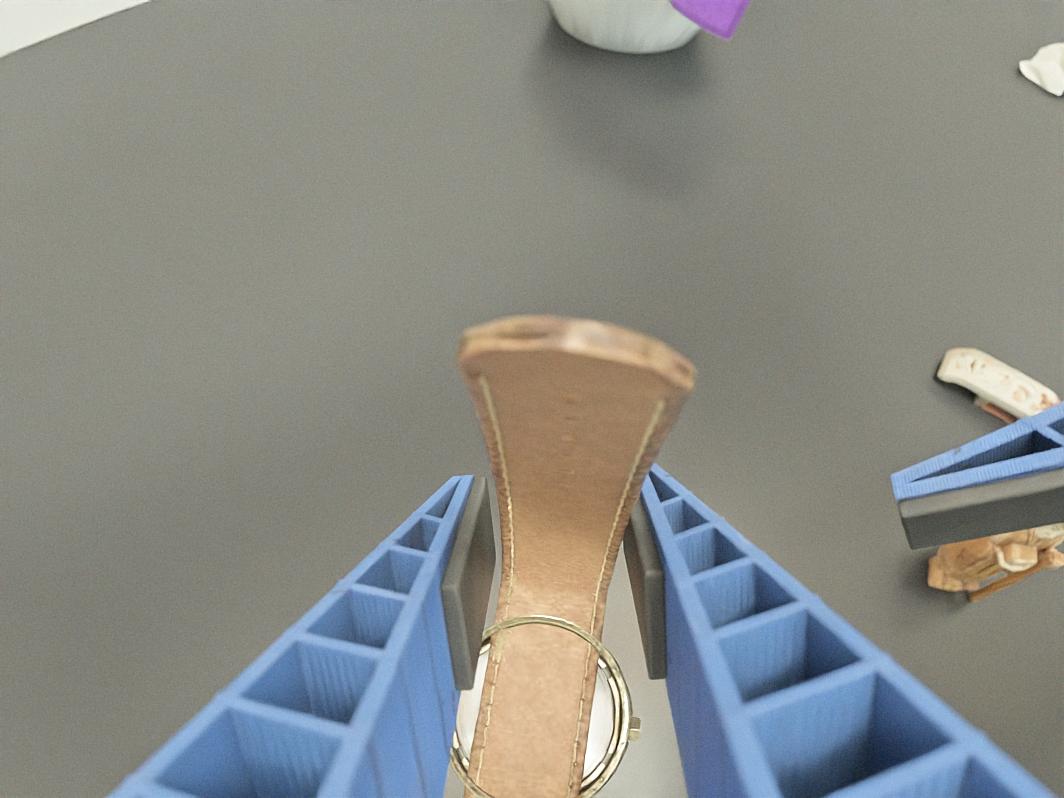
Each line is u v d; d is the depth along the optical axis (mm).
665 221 445
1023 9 610
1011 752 292
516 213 445
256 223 438
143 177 458
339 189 453
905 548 342
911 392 387
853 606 327
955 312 416
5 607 315
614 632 320
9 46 532
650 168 469
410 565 76
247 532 339
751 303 415
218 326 398
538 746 95
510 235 436
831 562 338
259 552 334
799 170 473
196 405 373
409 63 521
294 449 362
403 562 76
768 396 383
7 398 372
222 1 566
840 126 499
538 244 433
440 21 550
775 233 443
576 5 488
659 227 442
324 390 379
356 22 548
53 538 333
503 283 417
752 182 465
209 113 491
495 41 537
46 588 321
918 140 496
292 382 381
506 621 101
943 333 408
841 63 540
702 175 467
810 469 362
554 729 96
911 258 437
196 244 429
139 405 372
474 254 428
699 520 79
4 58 533
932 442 372
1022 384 373
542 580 103
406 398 378
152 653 308
